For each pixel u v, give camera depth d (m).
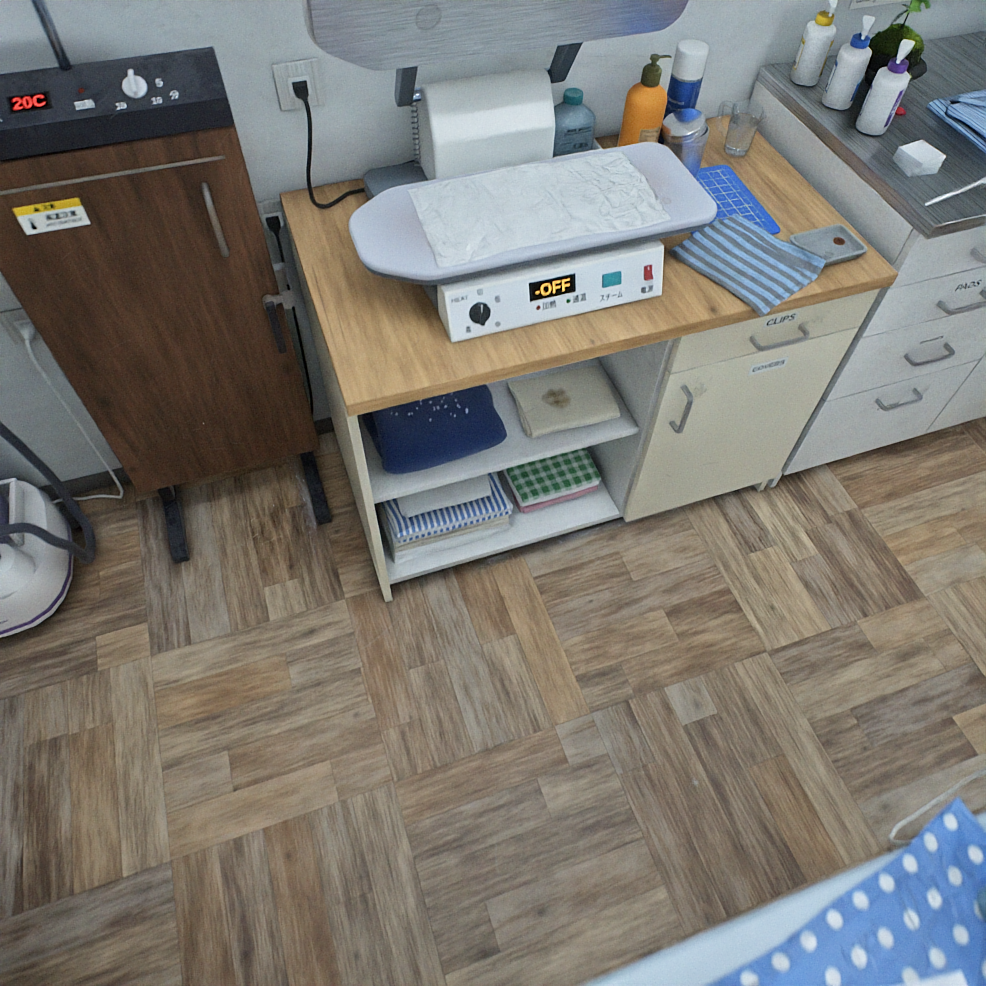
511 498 1.912
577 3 1.188
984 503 2.062
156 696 1.695
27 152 1.147
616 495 1.883
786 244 1.456
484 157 1.423
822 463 2.019
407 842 1.535
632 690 1.731
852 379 1.722
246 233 1.378
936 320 1.645
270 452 1.855
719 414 1.646
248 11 1.269
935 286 1.540
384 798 1.582
